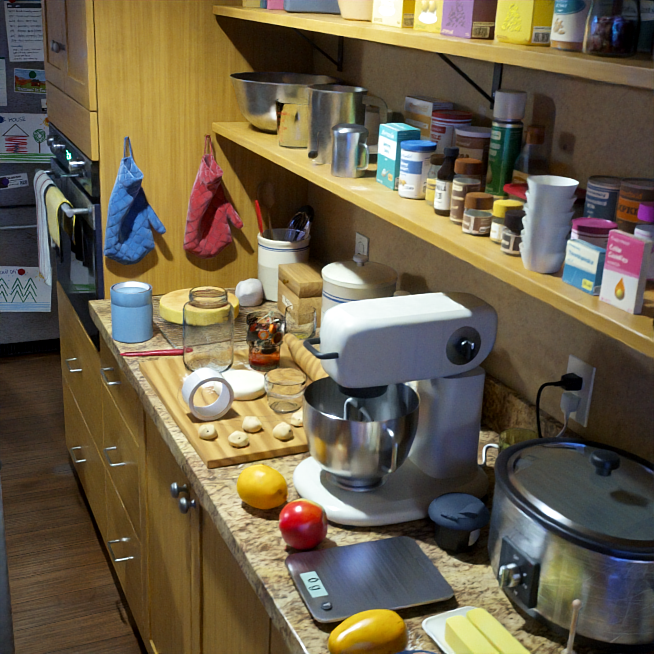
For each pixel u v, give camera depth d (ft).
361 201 5.832
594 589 4.155
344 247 8.475
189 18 8.096
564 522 4.234
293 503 4.949
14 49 13.326
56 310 14.843
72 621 9.031
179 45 8.138
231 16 7.655
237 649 5.645
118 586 9.574
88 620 9.055
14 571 9.732
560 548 4.209
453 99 6.582
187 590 6.561
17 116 13.653
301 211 9.063
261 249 8.664
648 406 5.119
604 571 4.109
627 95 5.022
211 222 8.702
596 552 4.105
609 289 4.020
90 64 7.902
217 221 8.687
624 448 5.331
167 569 7.186
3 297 14.426
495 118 6.146
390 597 4.544
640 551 4.036
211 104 8.423
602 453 4.475
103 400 8.863
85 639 8.798
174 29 8.076
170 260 8.756
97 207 8.429
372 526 5.236
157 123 8.285
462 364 5.297
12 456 11.997
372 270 7.174
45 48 9.902
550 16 4.481
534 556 4.349
